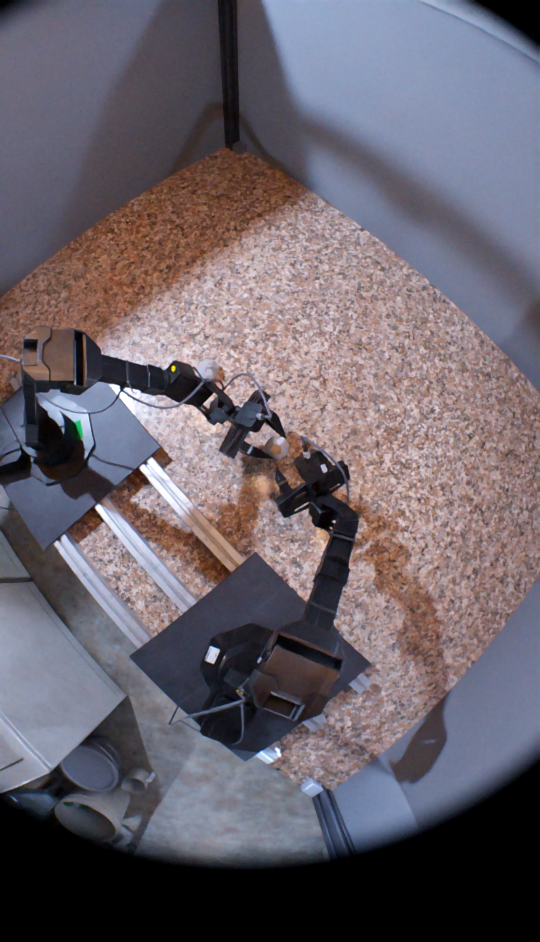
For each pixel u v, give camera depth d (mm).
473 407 1034
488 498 951
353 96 852
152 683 1576
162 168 1270
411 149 860
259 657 732
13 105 704
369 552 920
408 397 1046
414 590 883
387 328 1113
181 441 1015
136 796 1321
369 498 963
